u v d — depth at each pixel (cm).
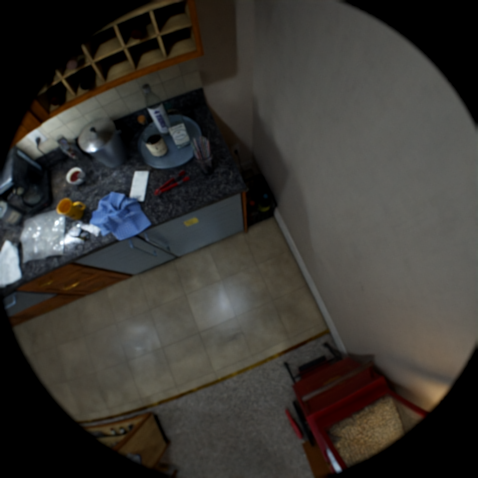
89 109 97.6
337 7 47.3
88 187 111.0
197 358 171.7
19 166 87.5
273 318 179.4
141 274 189.6
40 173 105.1
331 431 82.7
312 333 175.9
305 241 154.3
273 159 149.8
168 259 176.7
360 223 84.4
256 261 191.7
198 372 168.9
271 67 97.8
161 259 169.2
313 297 183.3
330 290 145.0
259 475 145.7
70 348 172.5
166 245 146.9
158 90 105.9
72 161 115.7
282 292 184.7
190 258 192.9
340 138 75.1
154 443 134.2
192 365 170.3
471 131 33.6
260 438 155.0
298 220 150.9
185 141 111.2
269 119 127.7
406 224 61.7
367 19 41.8
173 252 166.7
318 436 89.8
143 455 115.4
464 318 50.3
